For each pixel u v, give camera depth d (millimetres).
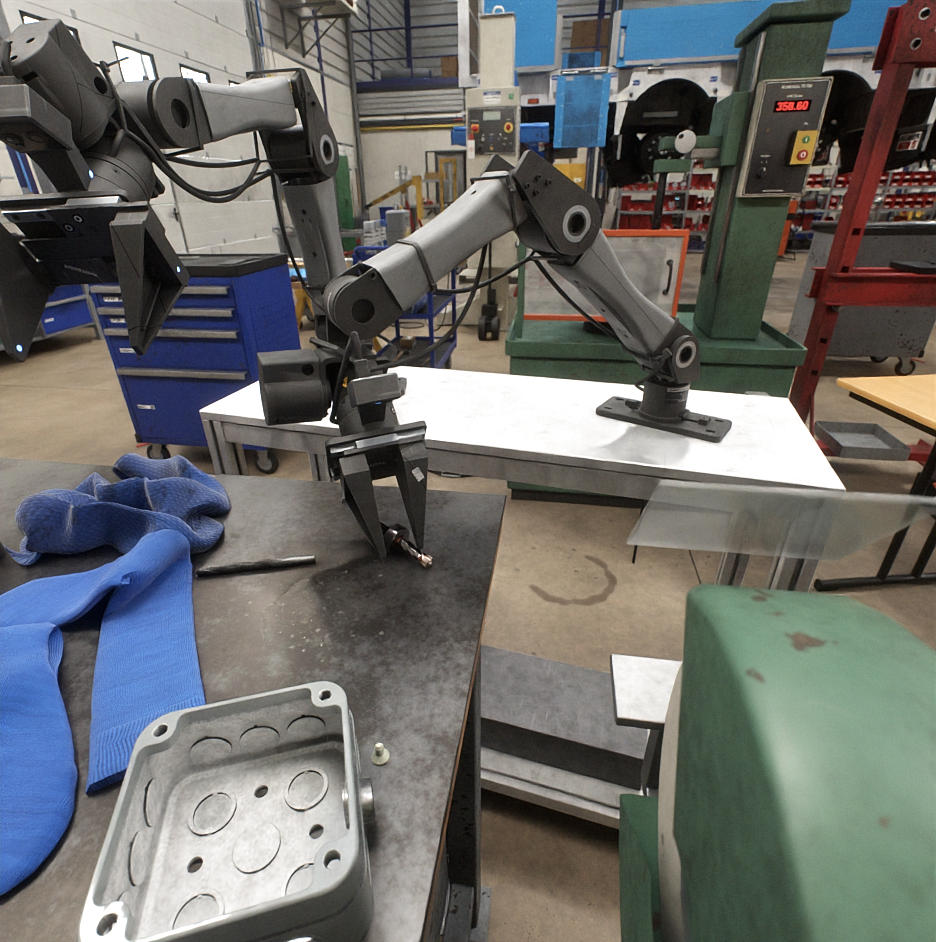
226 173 7859
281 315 2507
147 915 271
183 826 309
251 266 2226
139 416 2540
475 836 843
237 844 299
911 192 15632
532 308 2746
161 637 437
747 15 4558
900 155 5112
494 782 1101
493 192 529
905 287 2102
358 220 12200
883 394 1402
